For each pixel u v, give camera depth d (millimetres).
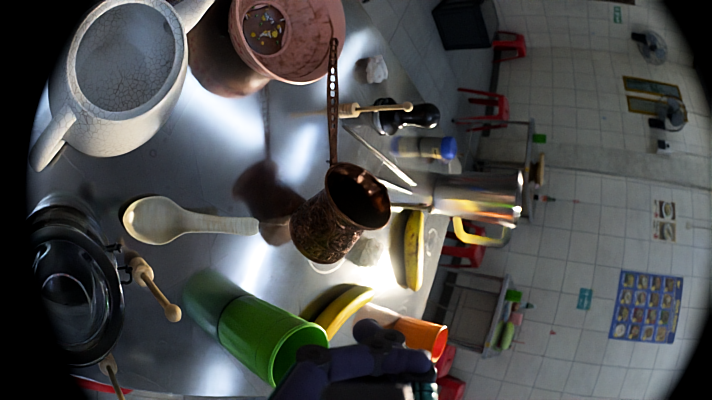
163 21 185
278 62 318
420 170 664
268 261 363
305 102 382
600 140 2810
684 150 2169
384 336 117
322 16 329
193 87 254
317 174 418
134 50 186
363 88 475
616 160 2586
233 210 316
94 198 184
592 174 2741
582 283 2411
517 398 2249
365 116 488
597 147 2750
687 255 1852
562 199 2825
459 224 751
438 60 2433
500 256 2931
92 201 182
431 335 601
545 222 2832
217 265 303
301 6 320
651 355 1725
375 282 567
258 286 352
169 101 176
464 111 3033
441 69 2494
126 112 146
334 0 315
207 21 247
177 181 257
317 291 441
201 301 287
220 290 307
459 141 2974
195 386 272
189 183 268
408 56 2029
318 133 409
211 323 297
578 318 2299
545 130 3202
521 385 2292
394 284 627
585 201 2687
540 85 3452
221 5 254
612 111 2833
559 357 2236
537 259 2732
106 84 172
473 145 3360
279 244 375
